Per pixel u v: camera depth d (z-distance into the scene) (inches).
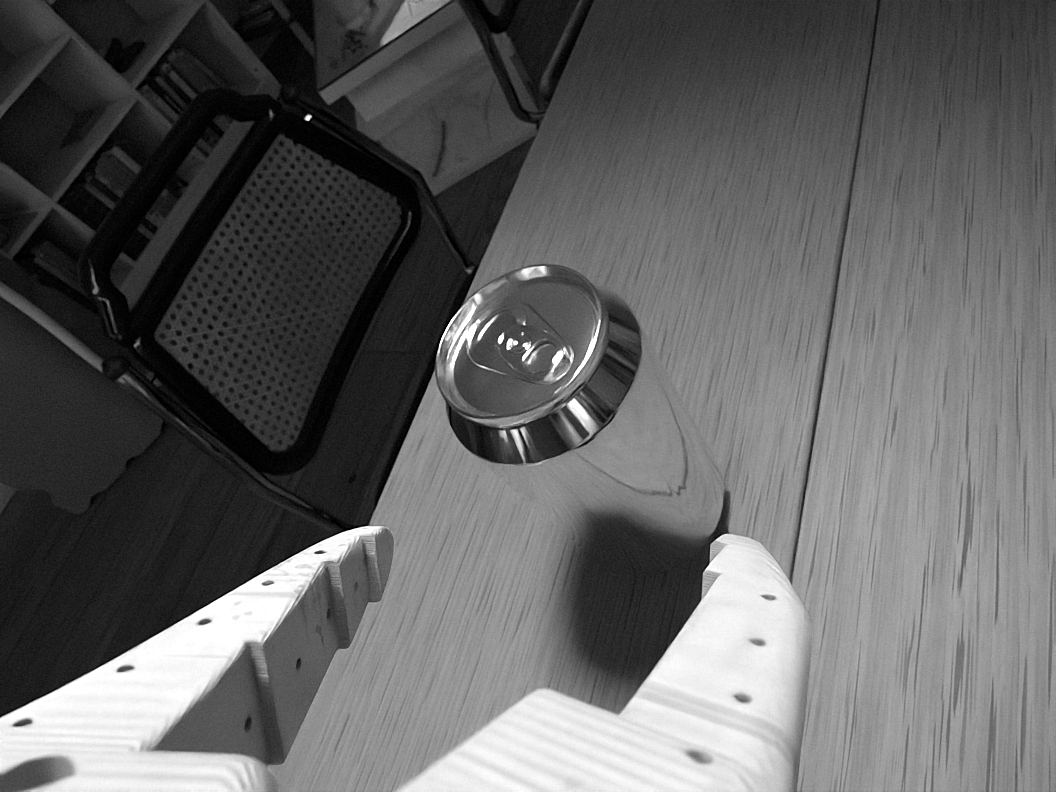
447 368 8.06
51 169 92.19
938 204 11.72
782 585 3.27
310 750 11.79
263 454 25.72
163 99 96.83
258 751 3.01
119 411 70.53
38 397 65.21
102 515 71.88
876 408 10.39
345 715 11.84
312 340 28.95
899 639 8.71
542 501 8.33
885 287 11.37
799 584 9.60
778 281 12.41
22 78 82.65
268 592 3.37
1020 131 11.72
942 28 13.77
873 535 9.49
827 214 12.69
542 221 16.41
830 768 8.34
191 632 3.03
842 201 12.69
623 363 7.28
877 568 9.25
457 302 34.83
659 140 15.99
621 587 10.77
